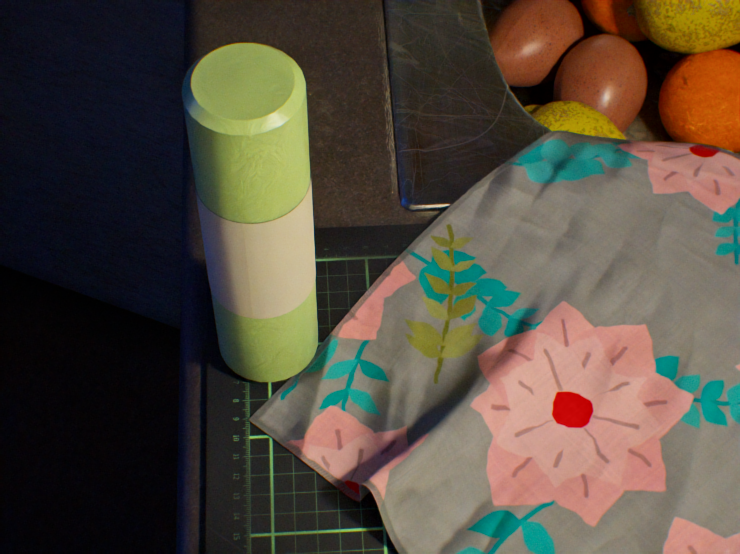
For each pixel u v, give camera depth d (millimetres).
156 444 1729
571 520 703
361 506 708
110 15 1381
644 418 733
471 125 839
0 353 1796
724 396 741
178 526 713
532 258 786
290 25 883
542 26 1016
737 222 799
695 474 717
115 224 1661
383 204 811
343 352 753
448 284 776
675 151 832
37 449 1725
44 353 1796
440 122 841
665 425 731
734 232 795
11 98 1549
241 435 728
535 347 740
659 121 1043
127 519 1677
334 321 765
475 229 796
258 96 595
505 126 839
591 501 709
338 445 724
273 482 714
